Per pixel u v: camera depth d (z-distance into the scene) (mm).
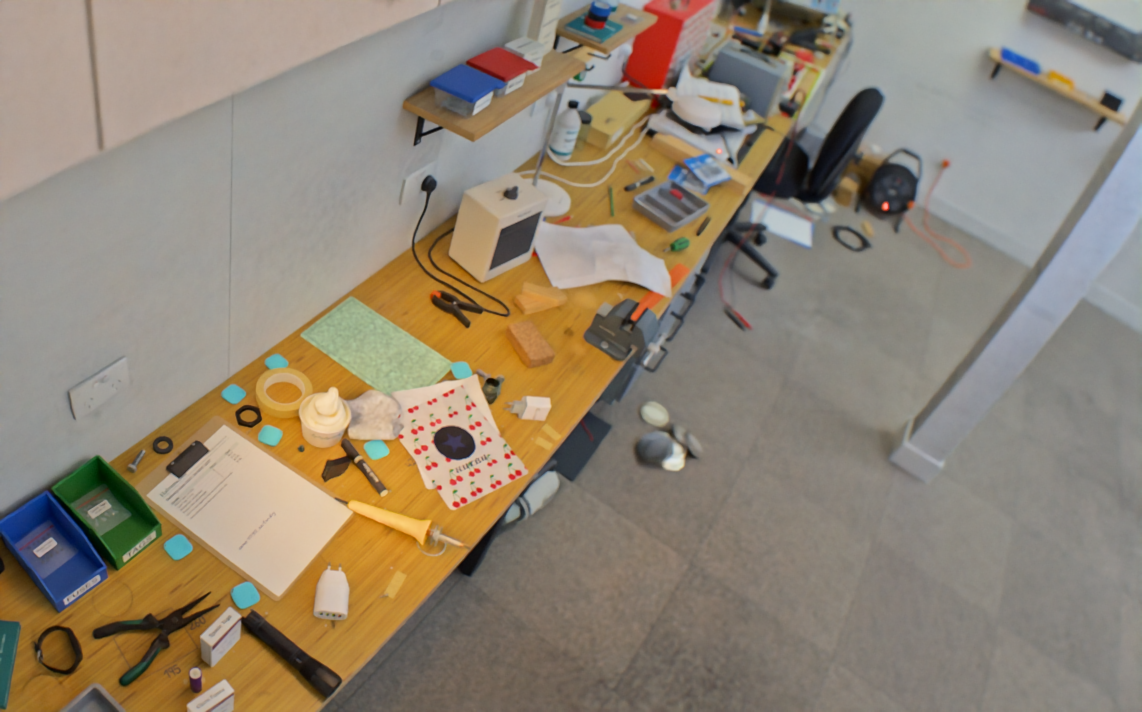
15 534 1250
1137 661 1536
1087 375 2492
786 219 3289
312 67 1255
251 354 1581
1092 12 2418
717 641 1806
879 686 1648
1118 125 2524
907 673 1663
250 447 1426
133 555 1241
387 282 1788
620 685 1736
